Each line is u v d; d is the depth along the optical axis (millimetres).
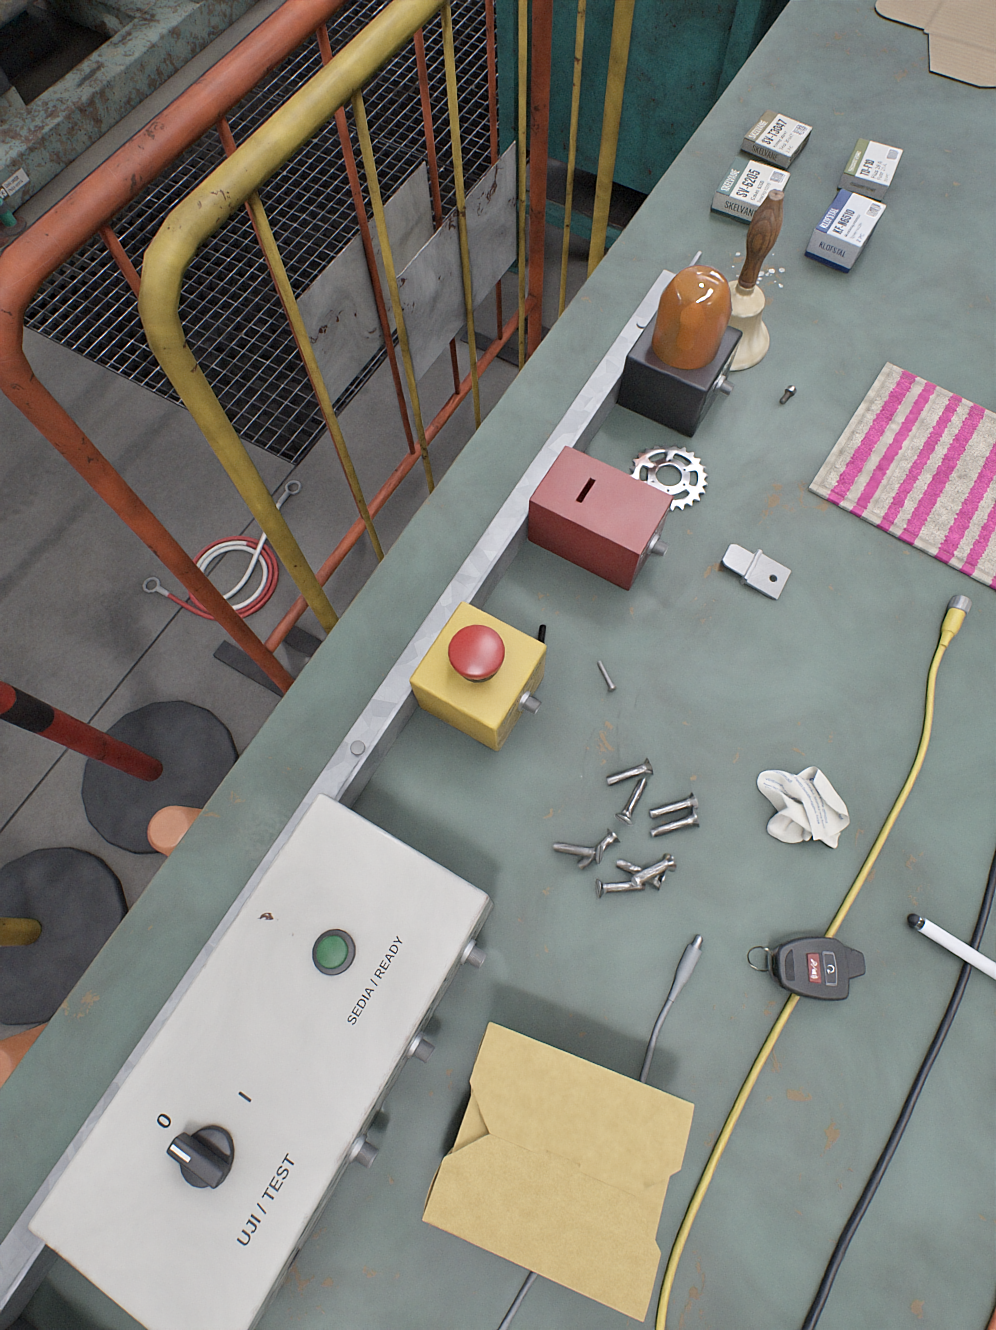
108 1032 517
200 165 2104
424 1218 422
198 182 2076
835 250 764
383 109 2214
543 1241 415
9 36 2207
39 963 1287
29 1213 475
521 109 1022
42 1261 449
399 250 1099
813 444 698
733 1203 478
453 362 1419
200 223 629
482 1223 418
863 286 772
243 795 578
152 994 526
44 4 2349
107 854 1395
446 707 548
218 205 637
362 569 1616
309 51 2300
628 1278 408
